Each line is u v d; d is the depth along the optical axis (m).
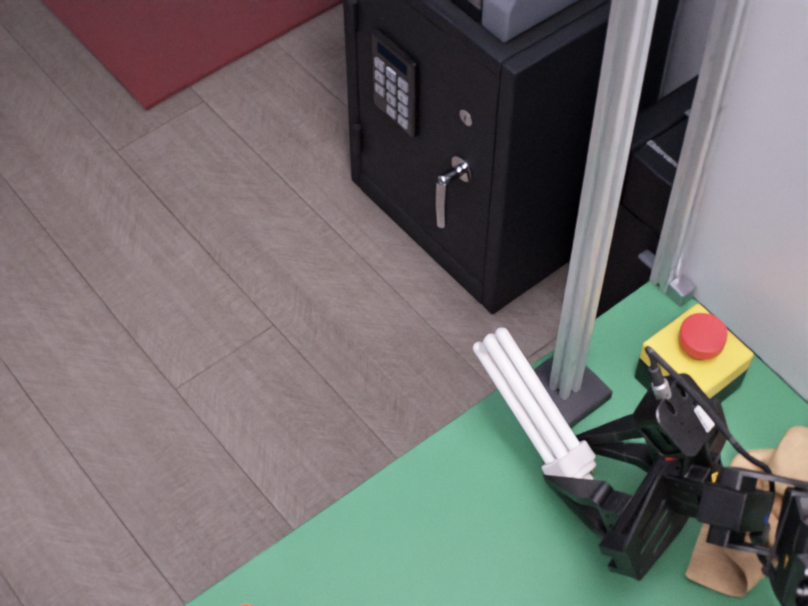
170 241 2.263
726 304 1.138
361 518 1.054
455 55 1.806
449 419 2.057
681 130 1.783
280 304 2.185
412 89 1.939
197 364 2.119
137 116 2.435
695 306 1.104
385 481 1.073
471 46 1.755
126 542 1.939
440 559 1.033
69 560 1.921
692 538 1.040
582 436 1.022
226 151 2.380
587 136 1.962
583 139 1.960
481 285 2.144
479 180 1.951
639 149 1.764
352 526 1.050
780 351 1.106
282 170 2.352
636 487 1.067
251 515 1.964
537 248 2.108
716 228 1.090
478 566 1.029
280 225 2.280
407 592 1.017
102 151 2.386
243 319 2.168
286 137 2.398
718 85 0.957
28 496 1.983
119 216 2.297
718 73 0.948
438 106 1.927
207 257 2.242
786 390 1.118
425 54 1.873
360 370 2.110
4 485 1.993
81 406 2.075
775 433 1.094
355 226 2.277
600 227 0.912
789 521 0.839
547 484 1.019
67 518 1.961
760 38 0.918
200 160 2.369
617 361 1.137
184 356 2.128
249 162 2.364
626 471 1.076
